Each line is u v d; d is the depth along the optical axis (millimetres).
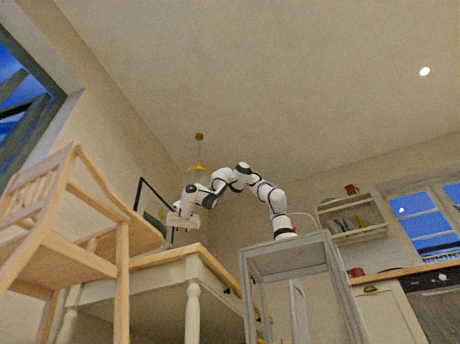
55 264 887
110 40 2230
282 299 2753
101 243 1190
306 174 3556
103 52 2297
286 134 3049
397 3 2134
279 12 2138
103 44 2250
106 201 1933
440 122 3028
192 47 2304
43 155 1579
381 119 2958
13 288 928
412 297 1867
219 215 3755
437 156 3042
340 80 2594
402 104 2828
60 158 934
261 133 3022
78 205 1681
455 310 1741
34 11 1799
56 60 1934
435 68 2552
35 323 1250
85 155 935
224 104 2728
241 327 1802
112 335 1644
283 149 3213
